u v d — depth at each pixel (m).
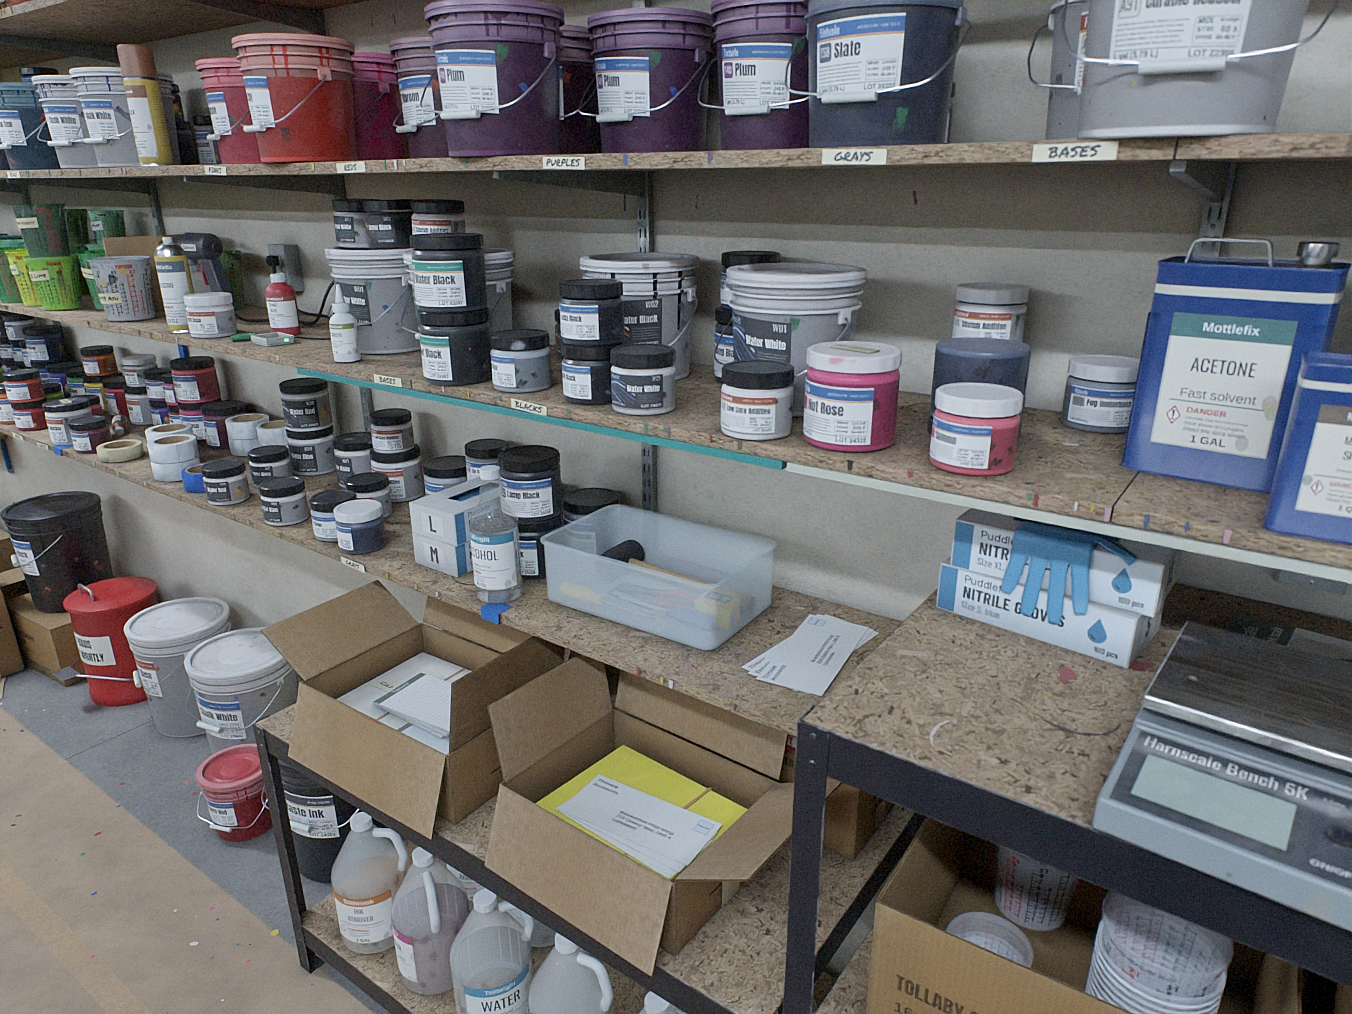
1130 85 0.788
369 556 1.823
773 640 1.479
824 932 1.321
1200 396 0.961
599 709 1.611
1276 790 0.754
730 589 1.588
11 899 2.271
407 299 1.730
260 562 2.896
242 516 2.043
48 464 3.765
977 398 0.990
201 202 2.490
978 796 0.844
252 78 1.507
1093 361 1.182
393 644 1.895
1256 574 1.211
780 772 1.441
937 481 1.019
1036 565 1.080
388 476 2.098
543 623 1.540
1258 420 0.933
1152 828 0.741
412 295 1.680
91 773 2.754
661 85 1.314
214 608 2.993
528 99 1.258
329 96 1.536
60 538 3.178
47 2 1.889
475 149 1.272
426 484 2.005
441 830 1.535
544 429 1.944
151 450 2.261
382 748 1.583
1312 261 0.900
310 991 2.007
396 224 1.671
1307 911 0.682
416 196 1.971
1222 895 0.735
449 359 1.453
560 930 1.388
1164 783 0.771
